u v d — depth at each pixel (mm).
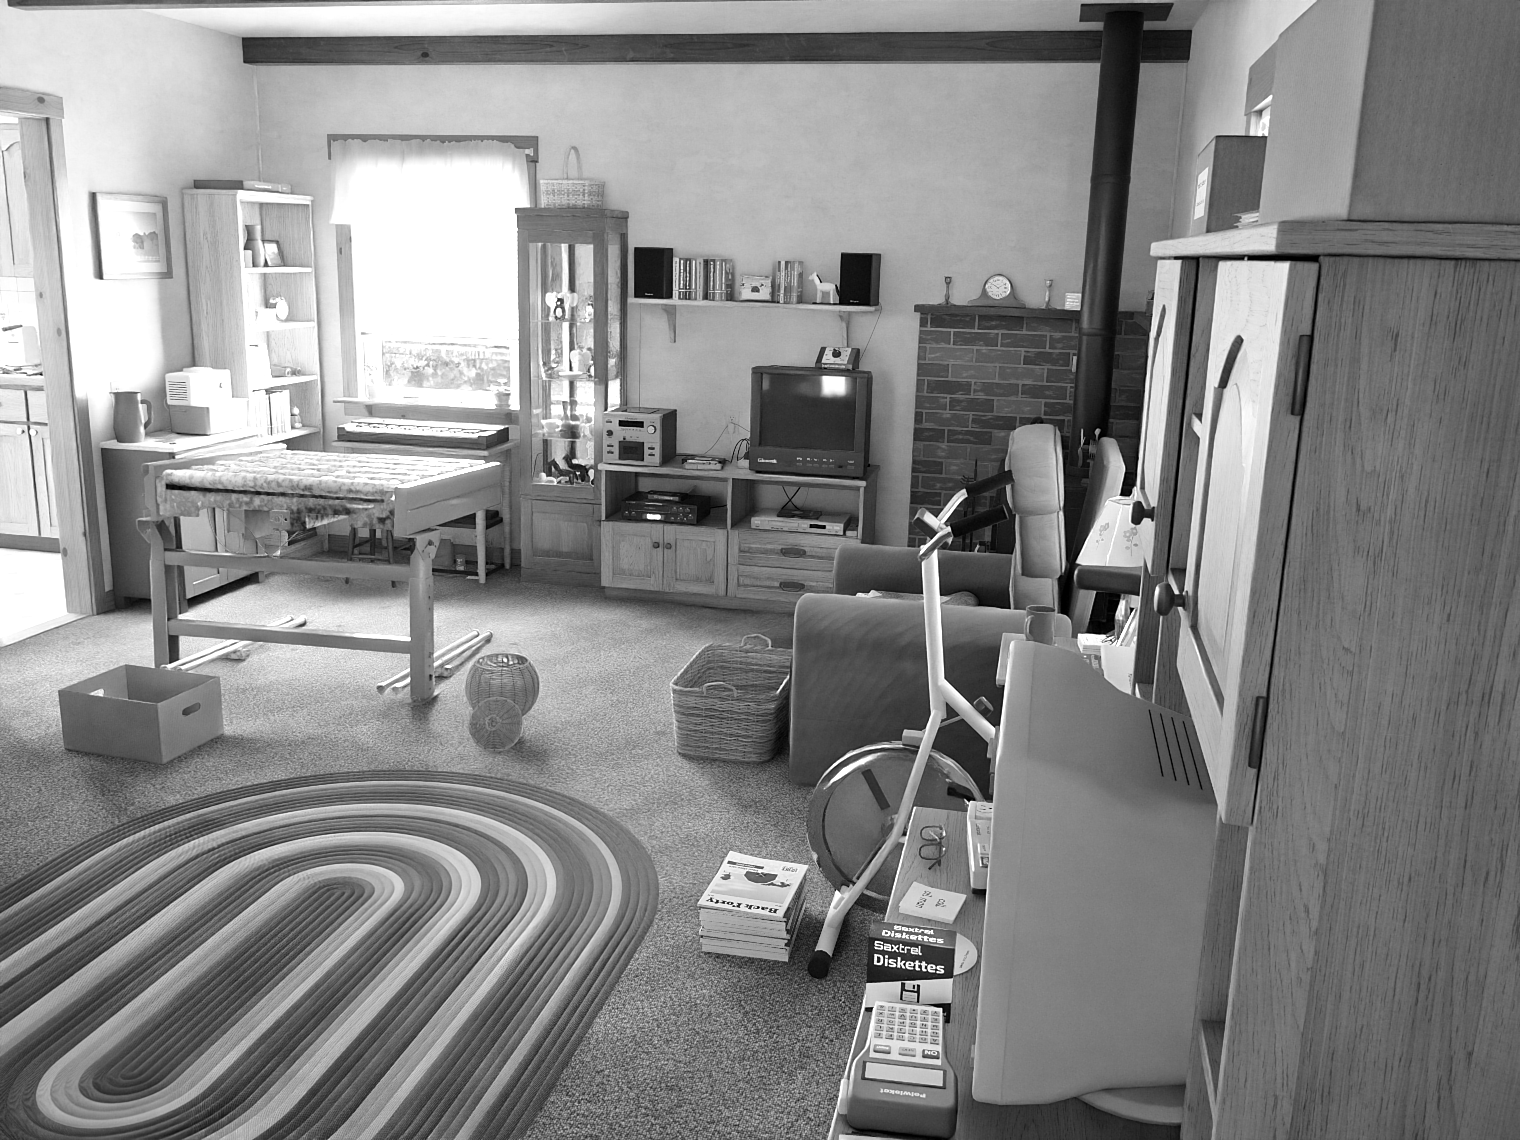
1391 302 799
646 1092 2558
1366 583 838
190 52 5994
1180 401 1546
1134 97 5094
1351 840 876
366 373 6755
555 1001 2849
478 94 6250
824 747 3905
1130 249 5764
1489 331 790
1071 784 1208
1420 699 846
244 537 5145
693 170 6106
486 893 3315
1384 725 855
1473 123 780
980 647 3725
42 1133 2387
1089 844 1225
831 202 6001
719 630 5676
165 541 4797
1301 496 835
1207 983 1097
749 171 6051
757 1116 2496
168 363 6007
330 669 5022
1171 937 1254
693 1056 2676
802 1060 2673
